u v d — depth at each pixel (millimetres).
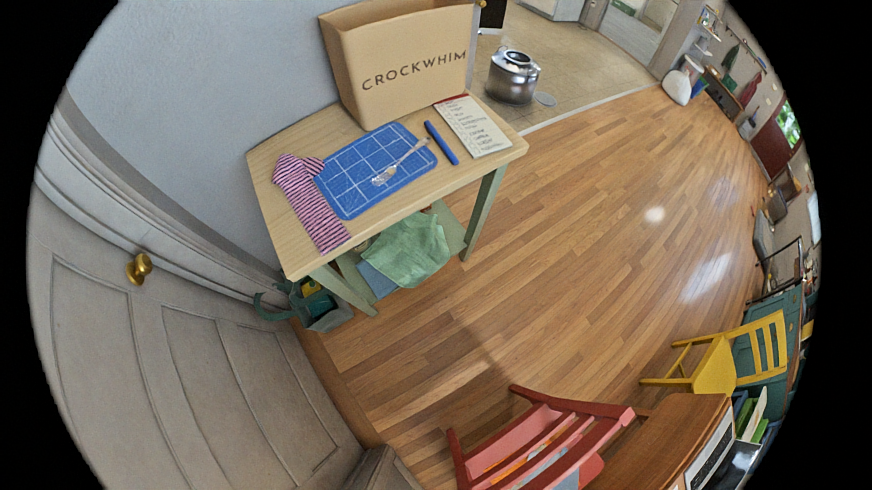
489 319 1298
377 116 574
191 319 571
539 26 2410
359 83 467
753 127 1756
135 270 390
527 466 452
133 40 161
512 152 581
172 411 323
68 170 147
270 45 411
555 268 1378
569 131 1724
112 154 292
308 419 865
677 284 1319
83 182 199
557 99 1853
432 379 1206
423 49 464
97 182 235
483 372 1212
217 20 280
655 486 399
